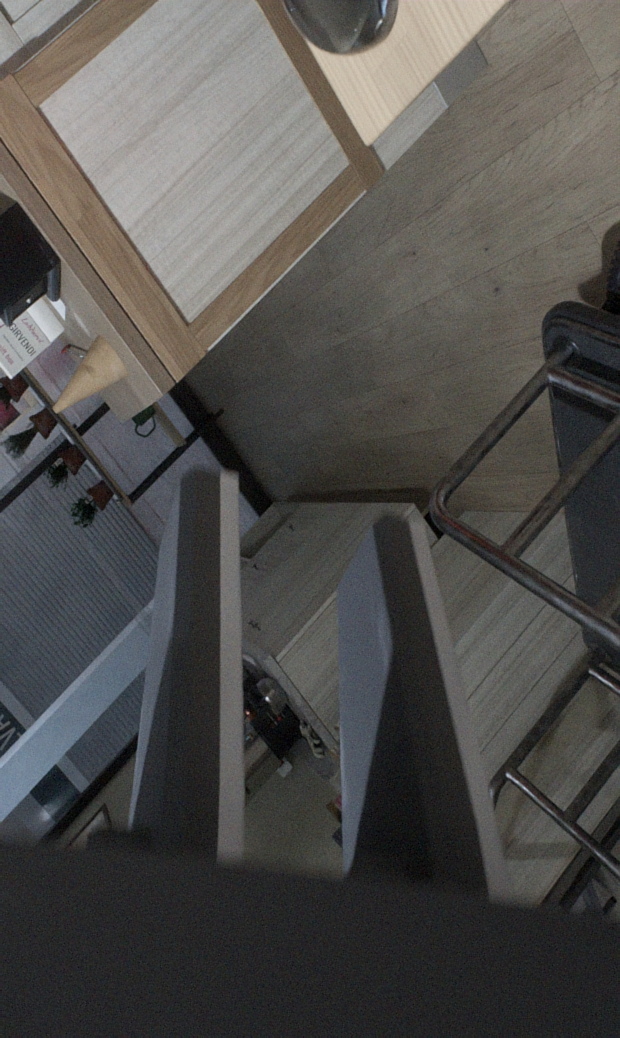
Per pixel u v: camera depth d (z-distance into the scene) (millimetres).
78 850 74
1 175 1421
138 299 1496
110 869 74
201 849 89
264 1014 71
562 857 2343
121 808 4591
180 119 1519
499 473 2713
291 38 1578
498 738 2468
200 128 1531
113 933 71
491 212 1963
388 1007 75
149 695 120
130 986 69
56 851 73
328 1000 74
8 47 1462
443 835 101
